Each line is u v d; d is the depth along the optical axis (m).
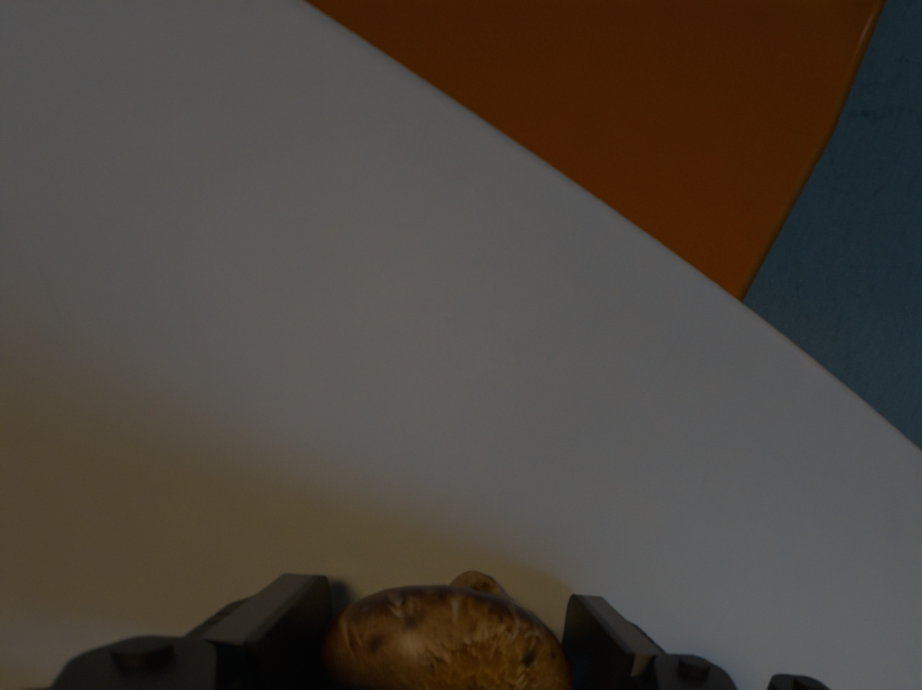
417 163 0.061
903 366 0.858
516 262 0.071
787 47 0.250
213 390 0.065
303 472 0.075
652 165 0.265
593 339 0.081
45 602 0.069
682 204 0.280
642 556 0.105
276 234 0.059
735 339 0.089
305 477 0.076
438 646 0.066
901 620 0.147
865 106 0.620
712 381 0.092
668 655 0.068
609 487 0.095
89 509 0.066
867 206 0.693
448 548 0.090
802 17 0.241
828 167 0.647
